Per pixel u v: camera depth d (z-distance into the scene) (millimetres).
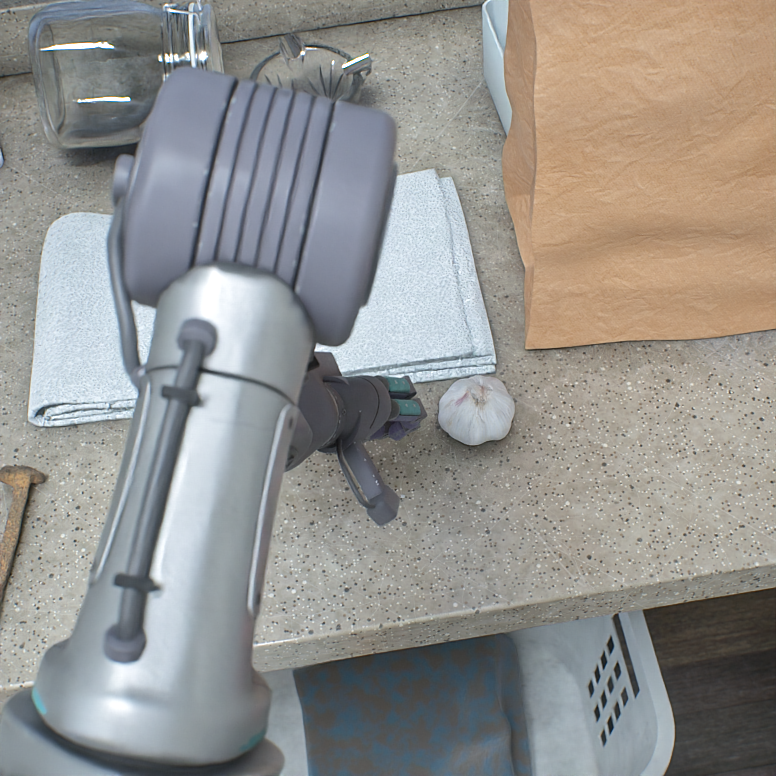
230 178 402
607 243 842
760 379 899
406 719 1697
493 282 970
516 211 994
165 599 395
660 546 825
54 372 909
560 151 773
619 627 1781
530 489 858
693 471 857
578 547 829
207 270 406
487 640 1677
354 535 846
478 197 1026
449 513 851
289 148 405
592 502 848
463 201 1024
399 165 1054
